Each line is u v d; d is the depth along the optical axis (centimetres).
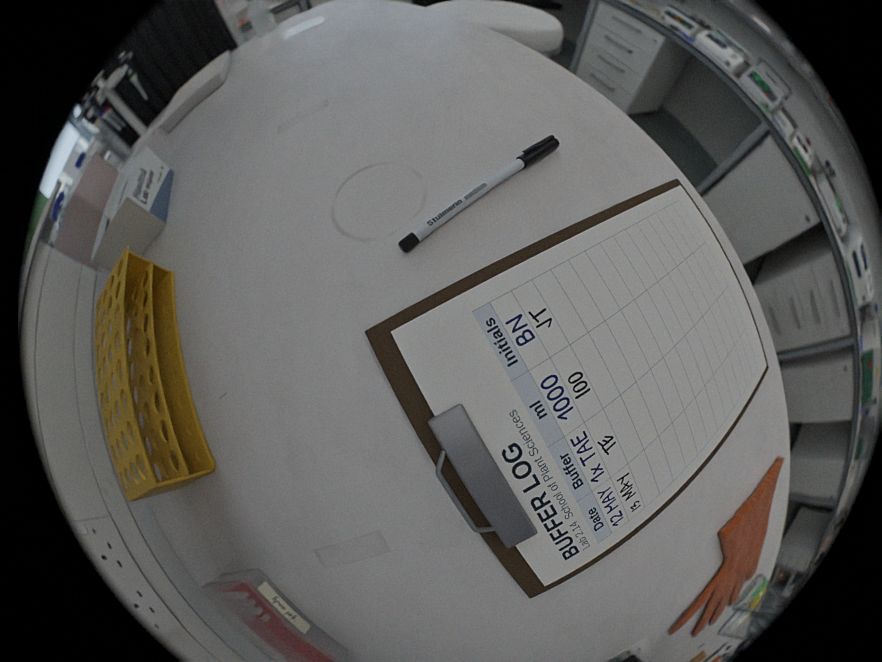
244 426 15.0
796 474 60.4
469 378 15.3
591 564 12.6
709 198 106.3
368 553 13.3
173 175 21.1
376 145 19.5
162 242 18.6
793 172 39.0
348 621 11.5
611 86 116.6
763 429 14.0
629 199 18.1
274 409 15.3
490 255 17.3
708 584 10.0
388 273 17.1
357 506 14.1
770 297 87.9
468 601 12.4
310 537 13.4
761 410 14.4
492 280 16.5
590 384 15.2
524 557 12.9
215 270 17.5
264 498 13.9
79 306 9.8
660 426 14.5
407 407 15.2
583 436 14.5
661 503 13.2
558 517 13.5
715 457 14.0
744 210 85.2
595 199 18.3
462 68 22.2
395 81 21.8
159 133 26.6
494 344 15.7
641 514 13.1
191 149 22.0
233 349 16.1
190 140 22.7
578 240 17.0
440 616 12.0
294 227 18.0
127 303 13.6
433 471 14.7
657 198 18.0
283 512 13.8
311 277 17.1
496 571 13.1
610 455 14.2
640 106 121.3
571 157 19.2
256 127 21.3
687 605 9.6
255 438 14.9
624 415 14.7
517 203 18.1
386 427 15.2
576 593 12.2
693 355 15.4
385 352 15.8
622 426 14.6
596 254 16.8
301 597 11.8
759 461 13.2
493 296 16.3
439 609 12.2
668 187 18.6
